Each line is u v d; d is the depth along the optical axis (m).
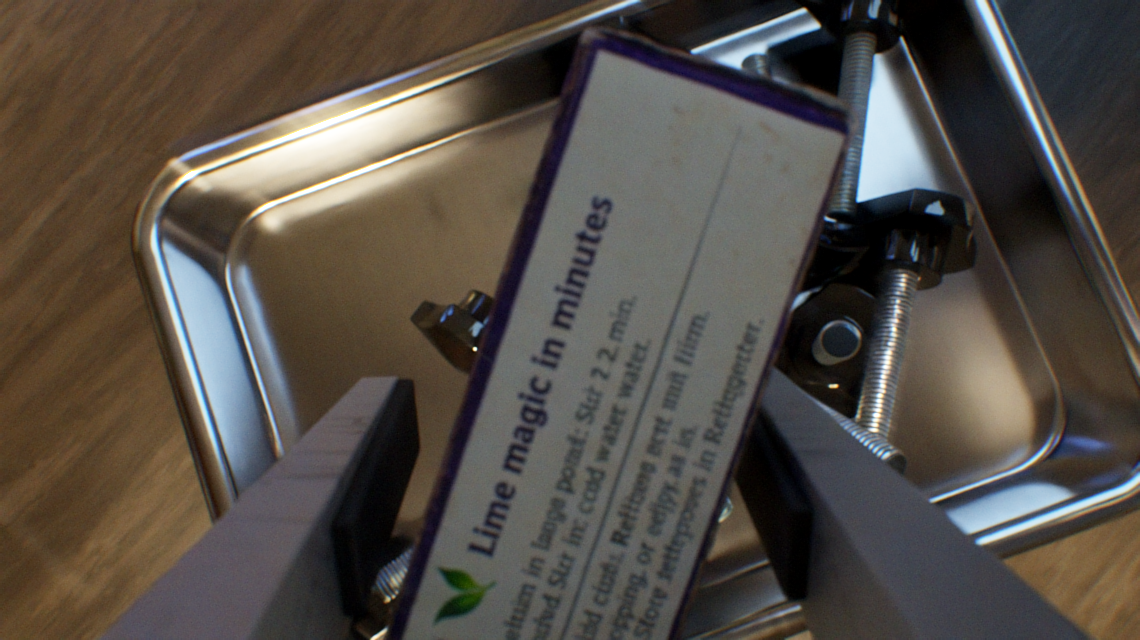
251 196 0.227
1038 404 0.217
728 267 0.070
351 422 0.085
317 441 0.080
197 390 0.200
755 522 0.082
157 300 0.203
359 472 0.076
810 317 0.203
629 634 0.073
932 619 0.050
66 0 0.243
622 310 0.070
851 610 0.060
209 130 0.237
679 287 0.070
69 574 0.224
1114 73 0.227
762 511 0.079
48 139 0.239
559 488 0.071
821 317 0.202
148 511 0.225
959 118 0.220
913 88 0.228
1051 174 0.197
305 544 0.062
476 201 0.230
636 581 0.072
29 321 0.233
